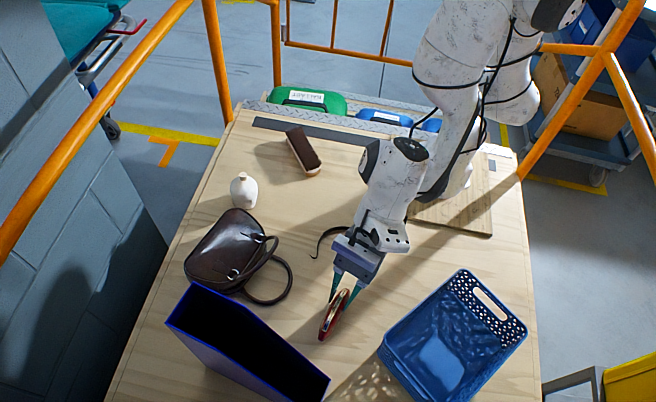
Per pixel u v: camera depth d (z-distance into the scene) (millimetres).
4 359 662
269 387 608
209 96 2037
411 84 2202
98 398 1033
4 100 574
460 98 595
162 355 817
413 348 856
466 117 630
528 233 1675
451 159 704
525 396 813
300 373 801
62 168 527
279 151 1168
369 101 1834
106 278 993
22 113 620
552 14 496
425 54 566
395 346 856
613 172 1932
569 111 945
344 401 792
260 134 1202
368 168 709
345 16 2579
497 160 1207
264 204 1056
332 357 841
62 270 809
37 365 762
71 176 786
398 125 1356
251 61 2229
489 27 506
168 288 904
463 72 554
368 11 2639
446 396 802
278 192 1081
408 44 2435
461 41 523
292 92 1425
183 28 2393
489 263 997
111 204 958
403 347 856
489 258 1005
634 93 1366
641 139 644
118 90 621
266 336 660
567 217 1740
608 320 1461
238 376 678
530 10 516
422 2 2777
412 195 665
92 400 1003
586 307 1489
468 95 594
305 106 1392
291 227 1020
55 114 702
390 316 901
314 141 1200
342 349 852
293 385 801
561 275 1566
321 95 1426
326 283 937
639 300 1517
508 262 1002
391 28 2531
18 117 613
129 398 762
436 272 973
